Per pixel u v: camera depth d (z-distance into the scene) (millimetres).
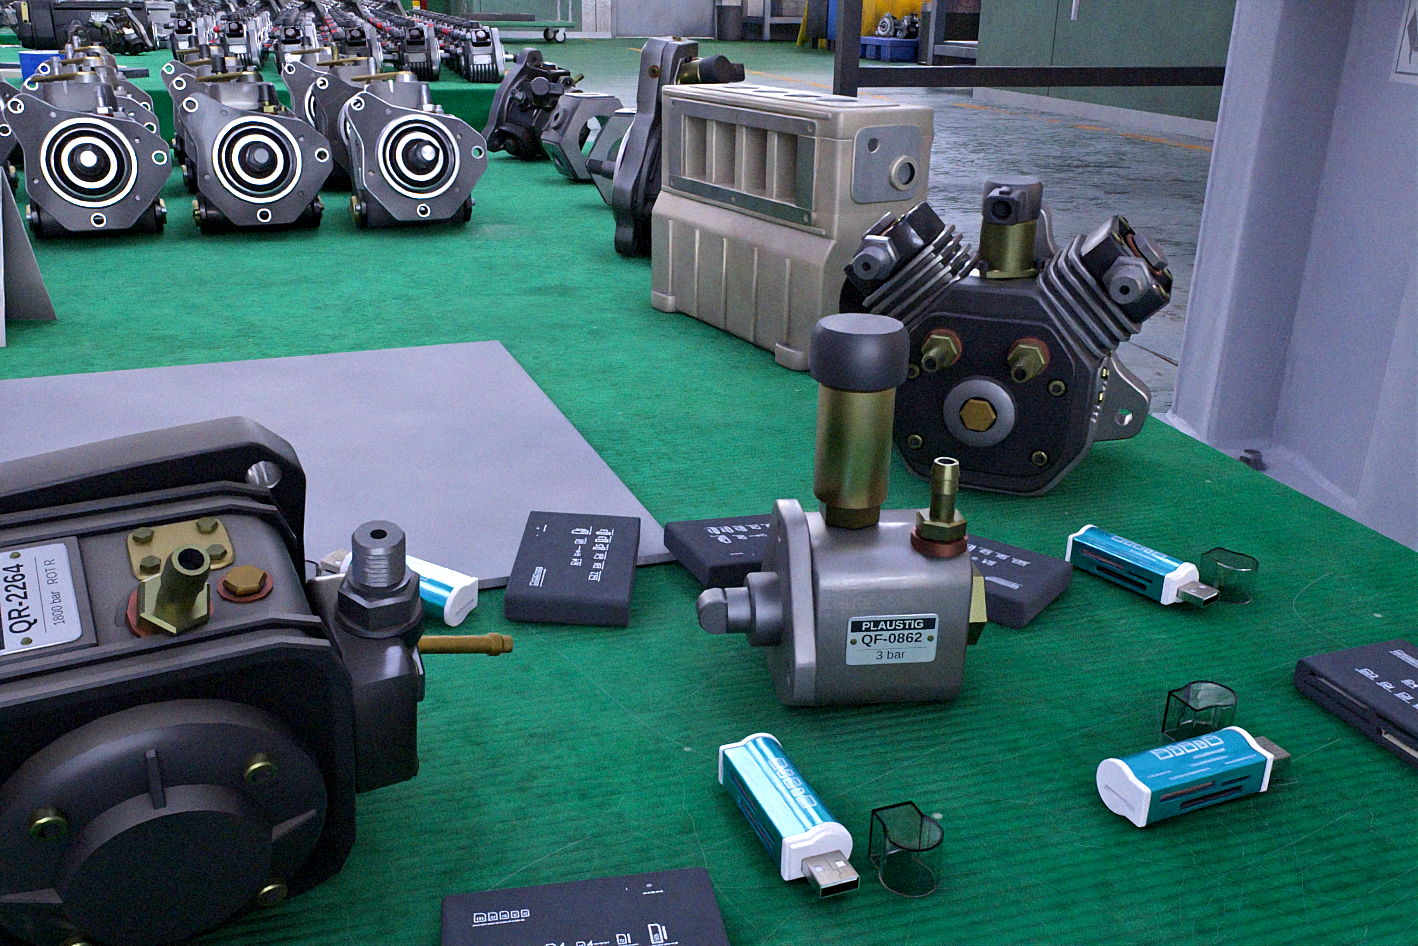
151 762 272
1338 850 365
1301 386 1069
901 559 412
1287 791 392
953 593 413
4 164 1398
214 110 1161
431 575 485
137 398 727
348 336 881
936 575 411
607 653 468
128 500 323
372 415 705
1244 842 368
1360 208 979
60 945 291
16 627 279
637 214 1136
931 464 614
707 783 392
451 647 396
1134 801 370
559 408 739
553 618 484
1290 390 1088
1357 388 981
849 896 344
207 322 912
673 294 960
